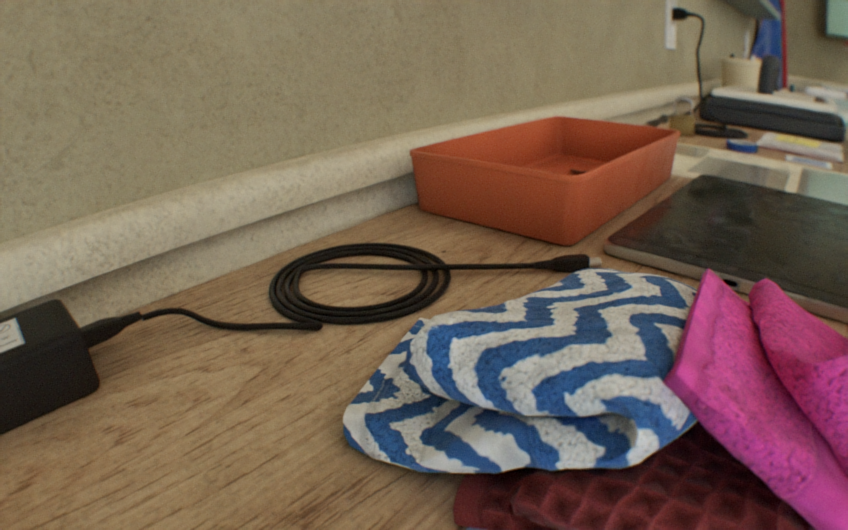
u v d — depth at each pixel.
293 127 0.371
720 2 1.309
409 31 0.433
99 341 0.219
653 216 0.364
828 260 0.279
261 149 0.356
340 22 0.377
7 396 0.170
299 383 0.212
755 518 0.102
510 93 0.570
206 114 0.317
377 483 0.160
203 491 0.155
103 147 0.271
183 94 0.301
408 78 0.446
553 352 0.139
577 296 0.186
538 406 0.136
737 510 0.105
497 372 0.145
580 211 0.330
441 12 0.456
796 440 0.104
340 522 0.145
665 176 0.476
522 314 0.171
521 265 0.302
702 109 0.893
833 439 0.100
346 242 0.362
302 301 0.276
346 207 0.413
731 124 0.875
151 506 0.147
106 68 0.260
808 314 0.166
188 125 0.310
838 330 0.220
